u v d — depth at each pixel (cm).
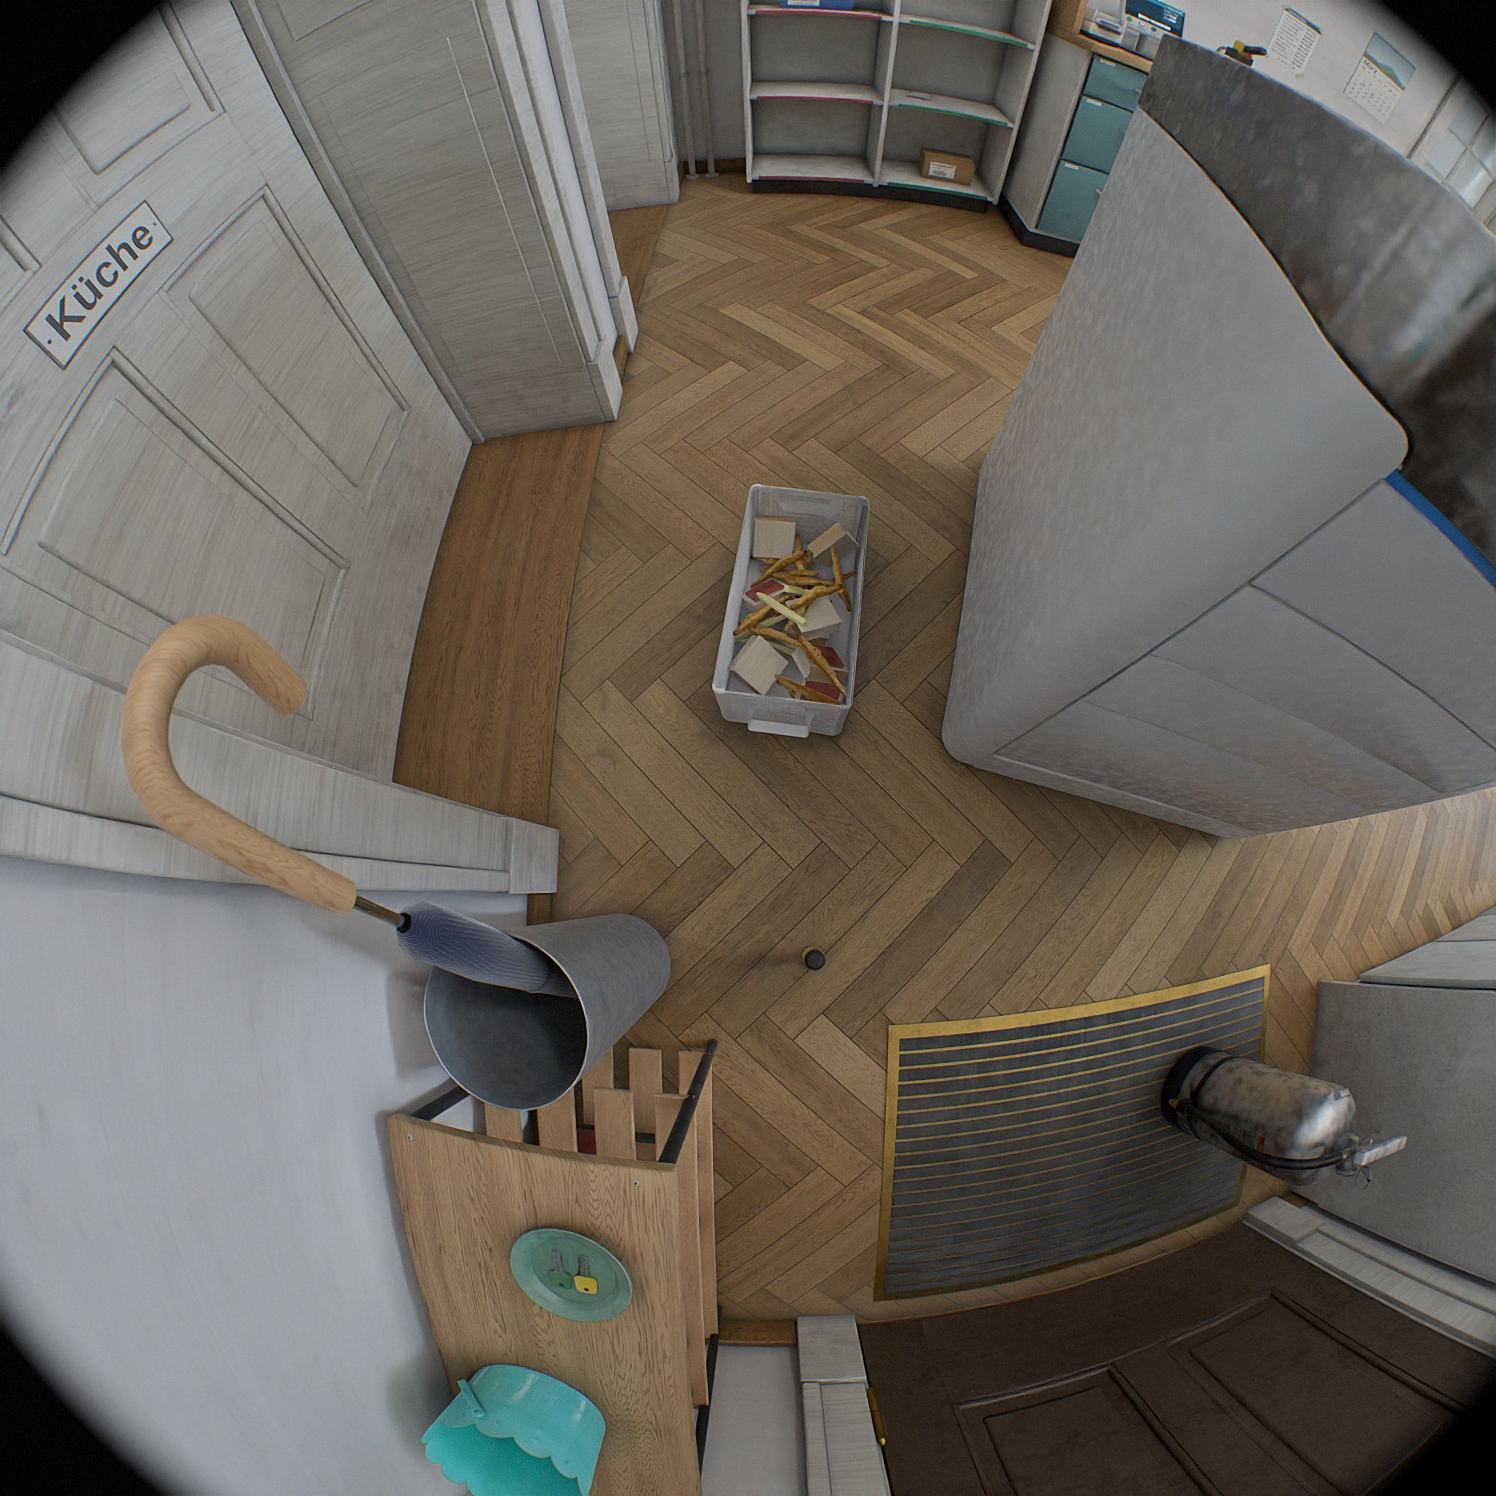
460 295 76.0
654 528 110.8
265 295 43.8
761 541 102.9
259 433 52.8
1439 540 17.5
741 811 97.4
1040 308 133.2
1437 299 7.4
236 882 28.2
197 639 15.9
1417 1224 32.8
